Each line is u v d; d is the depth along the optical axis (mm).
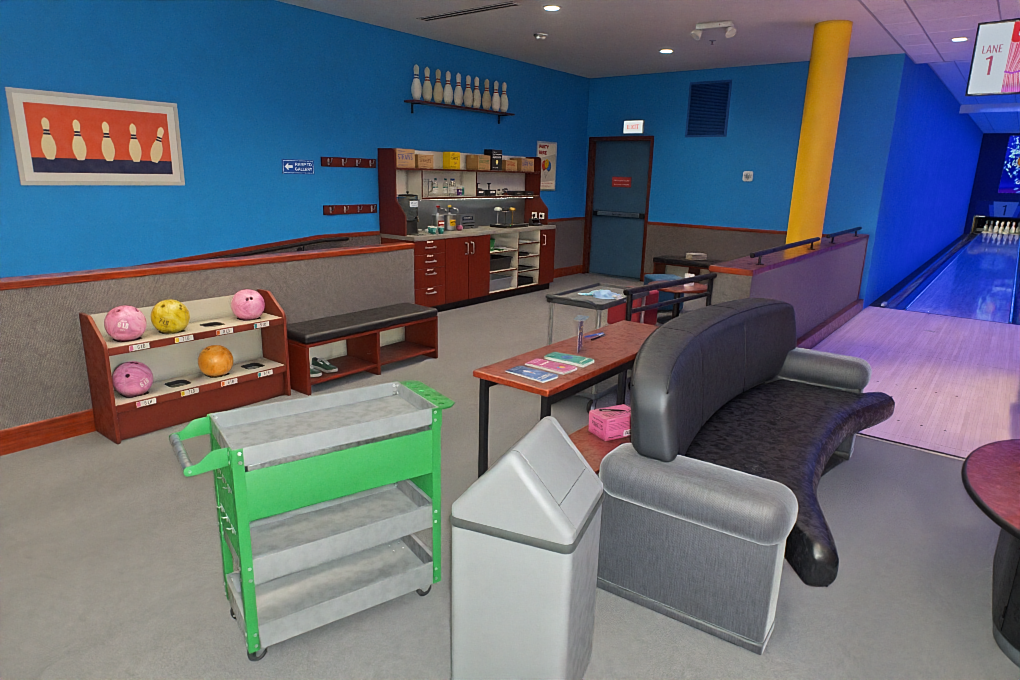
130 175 5072
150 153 5159
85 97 4738
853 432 3353
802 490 2436
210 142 5526
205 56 5370
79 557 2649
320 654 2154
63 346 3693
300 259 4819
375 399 2483
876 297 8878
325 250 5065
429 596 2461
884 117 7625
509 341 6224
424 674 2079
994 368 5705
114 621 2284
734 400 3415
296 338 4555
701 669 2130
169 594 2435
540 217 8996
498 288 8271
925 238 12463
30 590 2438
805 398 3460
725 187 8934
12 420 3560
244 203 5864
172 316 3896
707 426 3049
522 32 6814
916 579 2644
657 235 9694
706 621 2281
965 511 3205
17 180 4516
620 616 2377
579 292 4664
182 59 5232
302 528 2322
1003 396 4953
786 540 2246
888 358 5943
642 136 9542
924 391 5025
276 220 6147
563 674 1823
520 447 1782
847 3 5392
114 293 3856
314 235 6509
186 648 2165
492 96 8169
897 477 3556
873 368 5611
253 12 5623
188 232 5513
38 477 3311
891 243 9098
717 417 3171
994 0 5203
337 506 2479
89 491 3183
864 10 5598
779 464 2652
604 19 6156
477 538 1822
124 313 3706
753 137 8584
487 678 1924
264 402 4447
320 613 2170
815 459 2747
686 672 2116
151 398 3831
